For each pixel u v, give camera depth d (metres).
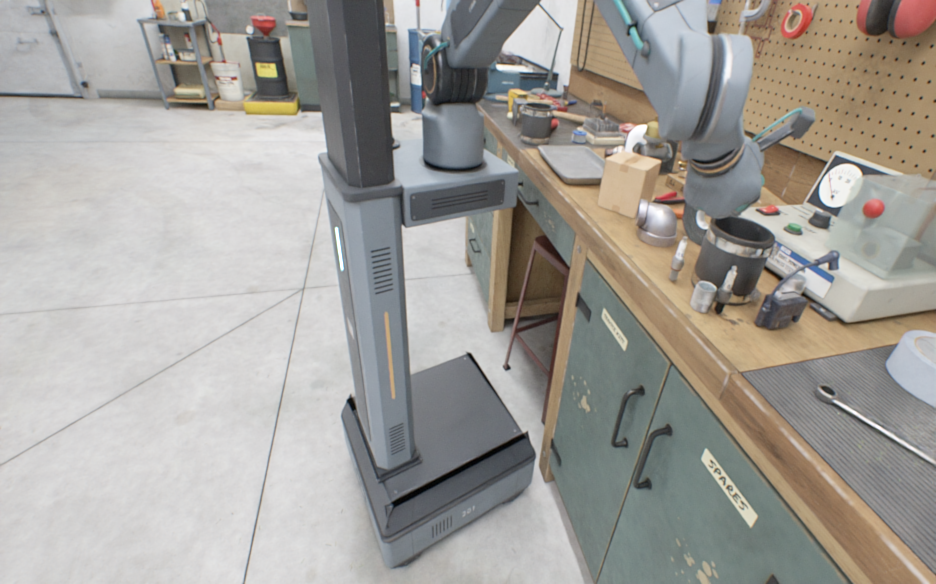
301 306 2.173
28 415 1.539
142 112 4.788
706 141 0.405
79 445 1.460
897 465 0.482
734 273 0.659
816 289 0.731
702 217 0.900
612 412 0.965
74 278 2.217
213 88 5.405
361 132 0.737
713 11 1.213
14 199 2.873
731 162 0.451
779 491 0.553
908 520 0.428
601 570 1.099
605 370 0.982
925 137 0.805
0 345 1.802
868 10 0.797
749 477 0.596
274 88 5.156
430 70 0.843
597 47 1.944
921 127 0.810
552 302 2.150
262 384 1.739
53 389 1.640
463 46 0.739
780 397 0.554
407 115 5.624
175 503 1.327
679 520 0.757
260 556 1.224
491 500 1.306
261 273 2.386
